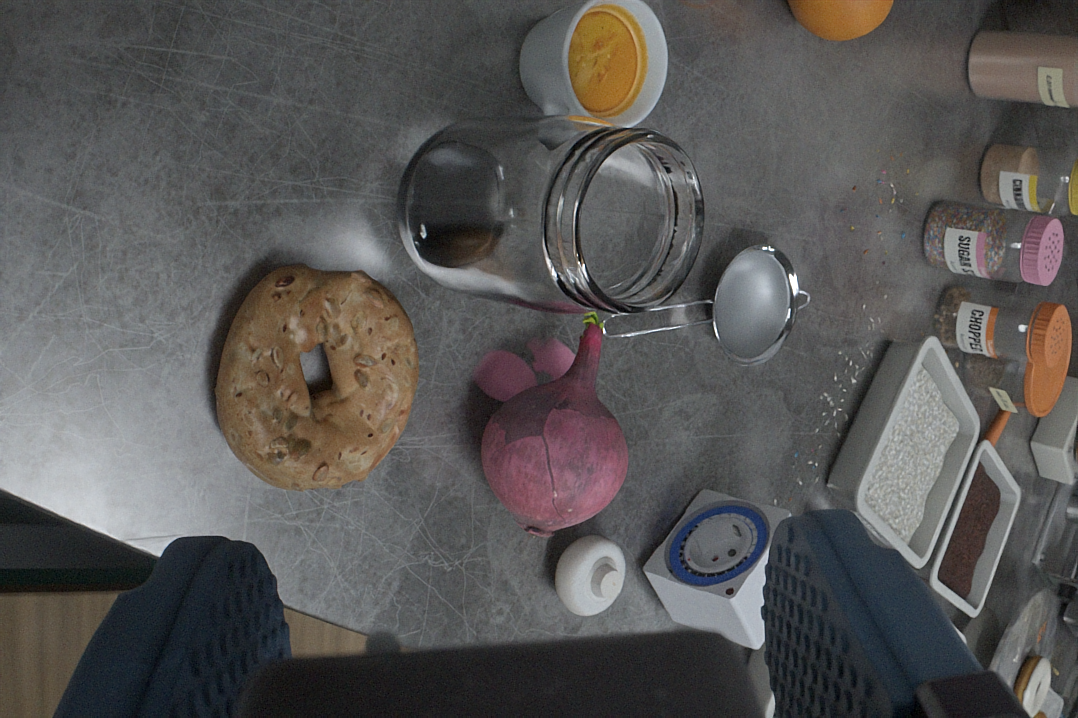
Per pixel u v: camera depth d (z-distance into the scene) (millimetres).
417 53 272
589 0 301
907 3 609
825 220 598
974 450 904
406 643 340
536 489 344
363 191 270
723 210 492
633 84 355
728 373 541
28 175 142
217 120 202
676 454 510
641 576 503
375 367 276
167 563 67
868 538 118
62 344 167
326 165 251
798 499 661
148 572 334
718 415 542
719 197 485
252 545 81
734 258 489
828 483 691
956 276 830
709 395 528
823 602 107
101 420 186
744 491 590
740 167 494
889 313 725
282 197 237
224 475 239
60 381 169
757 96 488
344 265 272
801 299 597
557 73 305
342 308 260
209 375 225
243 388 224
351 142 258
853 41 562
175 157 191
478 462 365
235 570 74
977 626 1113
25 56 128
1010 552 1216
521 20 315
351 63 246
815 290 611
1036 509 1285
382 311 273
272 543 265
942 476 859
